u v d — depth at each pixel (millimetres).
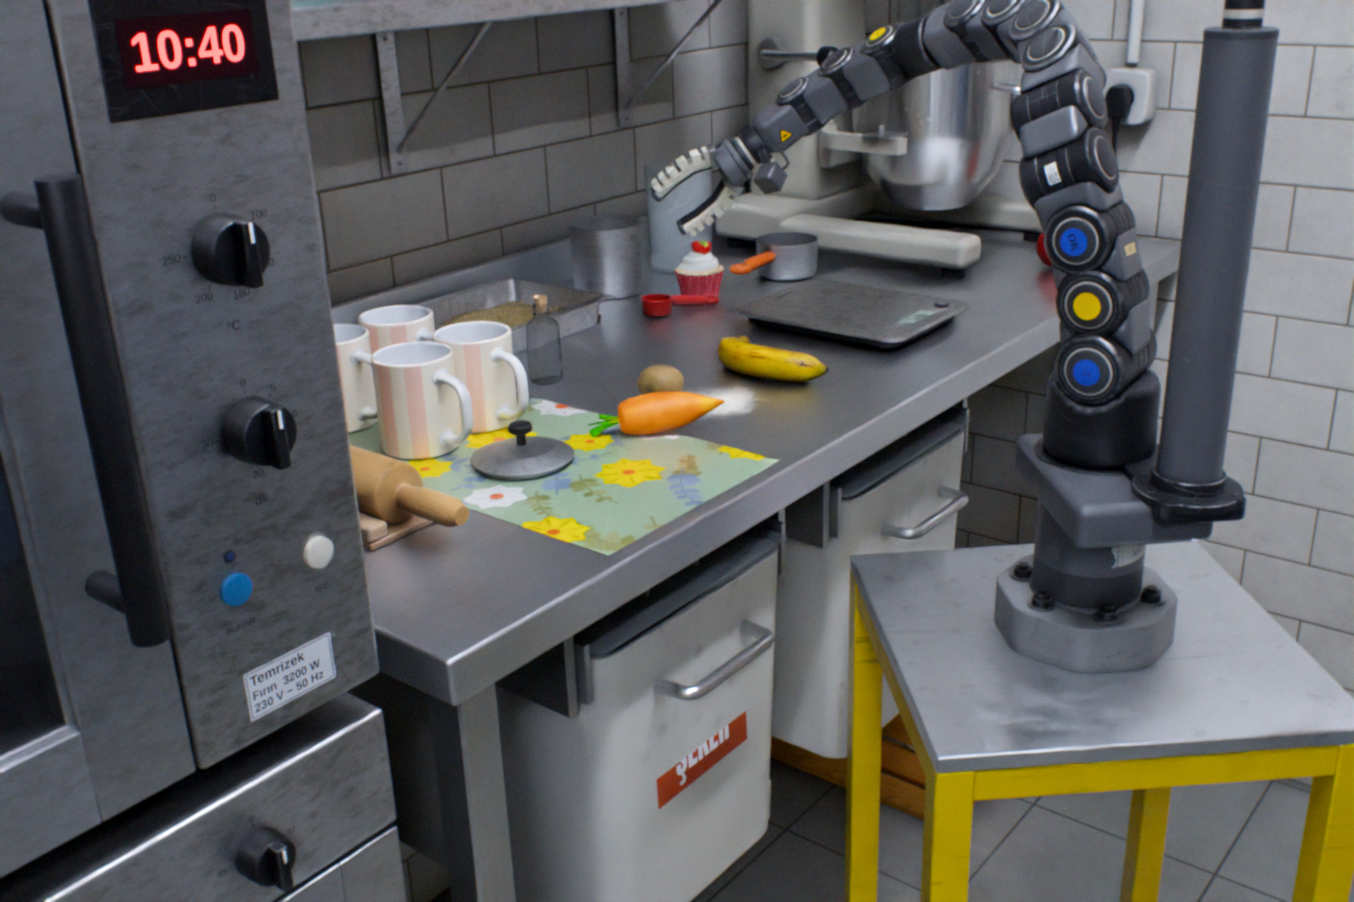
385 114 1672
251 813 904
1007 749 1102
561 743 1250
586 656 1173
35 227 675
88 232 665
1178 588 1353
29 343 713
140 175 743
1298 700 1156
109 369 688
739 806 1438
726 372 1561
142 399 772
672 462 1305
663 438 1366
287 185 820
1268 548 2170
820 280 1856
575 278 1893
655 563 1140
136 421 773
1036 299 1811
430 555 1129
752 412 1431
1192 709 1148
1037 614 1219
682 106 2141
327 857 968
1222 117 988
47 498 739
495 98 1821
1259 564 2188
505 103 1837
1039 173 1135
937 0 1984
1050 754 1101
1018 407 2376
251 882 917
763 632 1330
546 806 1301
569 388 1525
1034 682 1197
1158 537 1114
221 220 773
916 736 1174
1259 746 1114
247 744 885
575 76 1934
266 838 900
